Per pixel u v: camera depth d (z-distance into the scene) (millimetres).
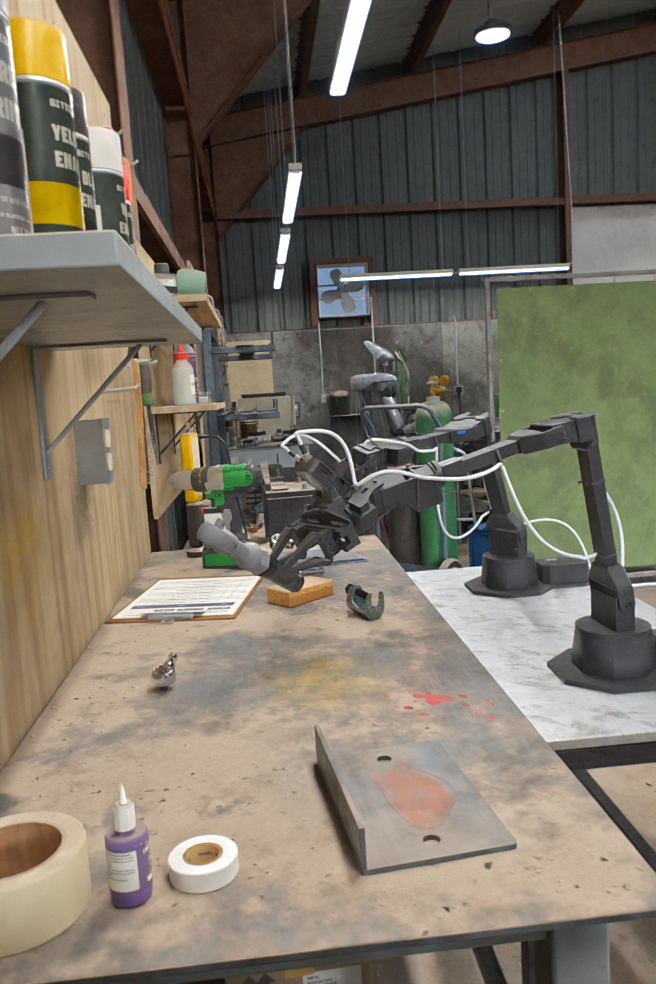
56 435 1161
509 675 1360
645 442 4467
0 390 925
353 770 773
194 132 5126
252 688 1020
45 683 1017
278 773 787
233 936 553
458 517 6296
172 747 861
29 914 550
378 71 8872
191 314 2492
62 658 1106
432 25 7652
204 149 8714
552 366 4362
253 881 614
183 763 821
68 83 662
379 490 1228
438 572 2139
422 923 554
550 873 601
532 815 682
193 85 5544
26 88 633
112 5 2171
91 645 1246
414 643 1158
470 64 8851
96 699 1015
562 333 4341
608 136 9215
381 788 735
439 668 1050
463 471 1246
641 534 4536
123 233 917
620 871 598
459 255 9242
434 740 827
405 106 8871
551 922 549
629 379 4414
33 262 483
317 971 1286
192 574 1709
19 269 483
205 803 737
